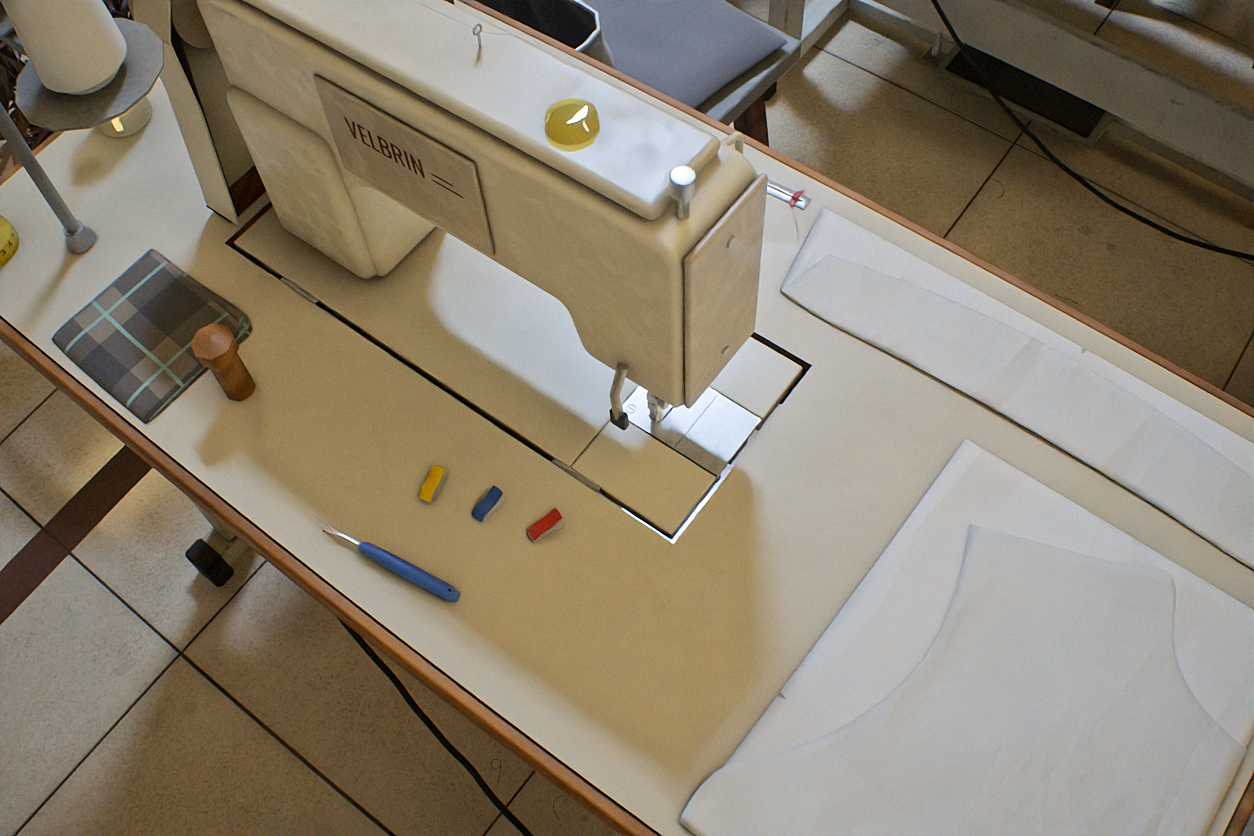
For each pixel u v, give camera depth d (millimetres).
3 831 1515
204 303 1004
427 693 1595
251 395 958
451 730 1569
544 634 847
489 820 1507
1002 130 2054
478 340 975
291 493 912
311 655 1628
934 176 2007
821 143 2053
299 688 1605
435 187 796
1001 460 896
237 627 1653
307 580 875
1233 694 796
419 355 970
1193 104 1623
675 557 872
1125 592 835
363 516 900
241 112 895
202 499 915
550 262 780
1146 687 800
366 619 858
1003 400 920
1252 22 2176
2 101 1610
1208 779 764
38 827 1517
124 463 1794
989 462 896
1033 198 1975
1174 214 1947
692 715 813
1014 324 958
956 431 913
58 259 1041
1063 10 2204
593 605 856
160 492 1766
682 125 708
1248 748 779
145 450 938
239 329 988
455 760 1548
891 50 2163
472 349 971
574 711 818
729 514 887
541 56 743
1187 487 875
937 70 2015
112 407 959
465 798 1522
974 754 784
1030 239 1932
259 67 841
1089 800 764
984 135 2050
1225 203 1955
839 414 926
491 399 946
